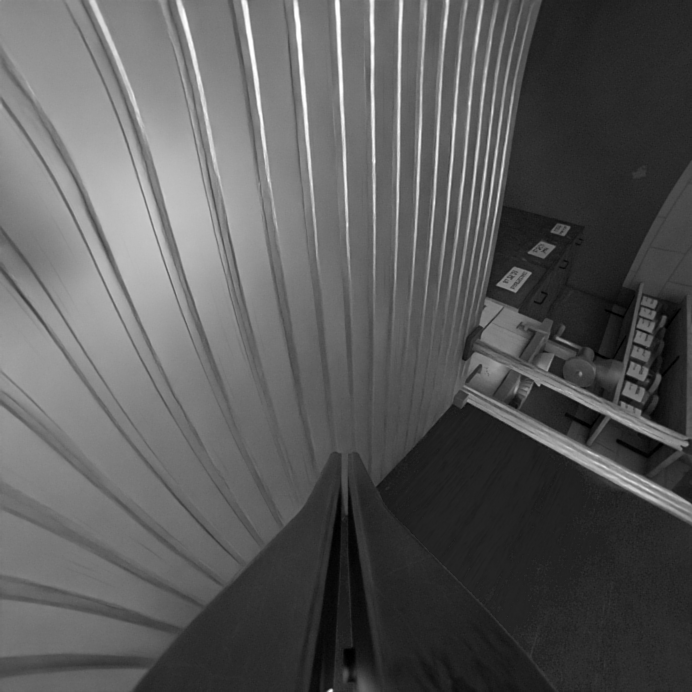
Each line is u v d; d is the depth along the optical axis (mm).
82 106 122
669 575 459
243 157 188
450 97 309
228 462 292
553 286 1799
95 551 216
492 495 597
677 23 1470
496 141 433
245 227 212
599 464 592
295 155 214
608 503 552
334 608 60
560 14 1679
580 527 523
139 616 292
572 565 475
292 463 373
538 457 654
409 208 338
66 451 180
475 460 665
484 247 544
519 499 583
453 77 298
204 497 285
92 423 181
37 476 166
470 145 378
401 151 291
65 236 136
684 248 1785
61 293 144
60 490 179
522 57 387
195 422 245
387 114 257
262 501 360
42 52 111
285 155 209
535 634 410
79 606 226
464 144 372
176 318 201
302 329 295
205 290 209
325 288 296
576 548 496
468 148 377
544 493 586
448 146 344
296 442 362
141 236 164
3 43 105
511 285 1455
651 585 449
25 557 180
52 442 168
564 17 1674
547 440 673
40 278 135
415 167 323
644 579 455
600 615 423
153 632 306
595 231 2109
